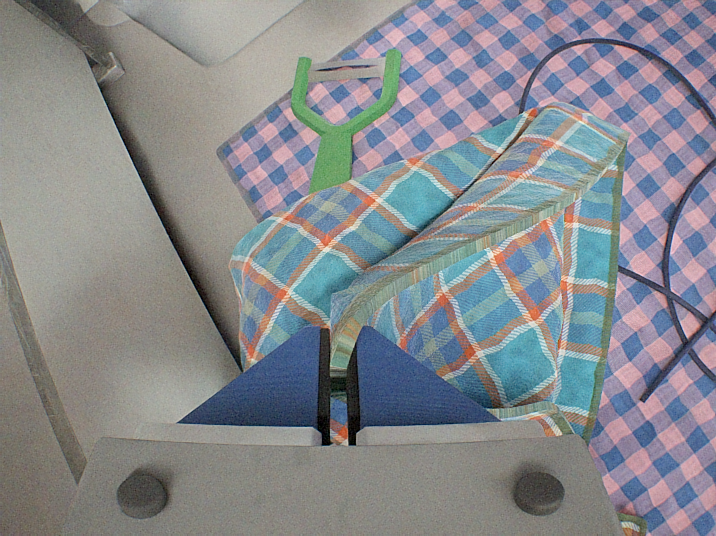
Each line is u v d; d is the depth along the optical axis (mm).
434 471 71
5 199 201
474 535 62
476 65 314
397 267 147
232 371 292
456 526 63
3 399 141
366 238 269
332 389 130
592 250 269
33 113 265
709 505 231
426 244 169
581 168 222
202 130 360
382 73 324
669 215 267
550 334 250
